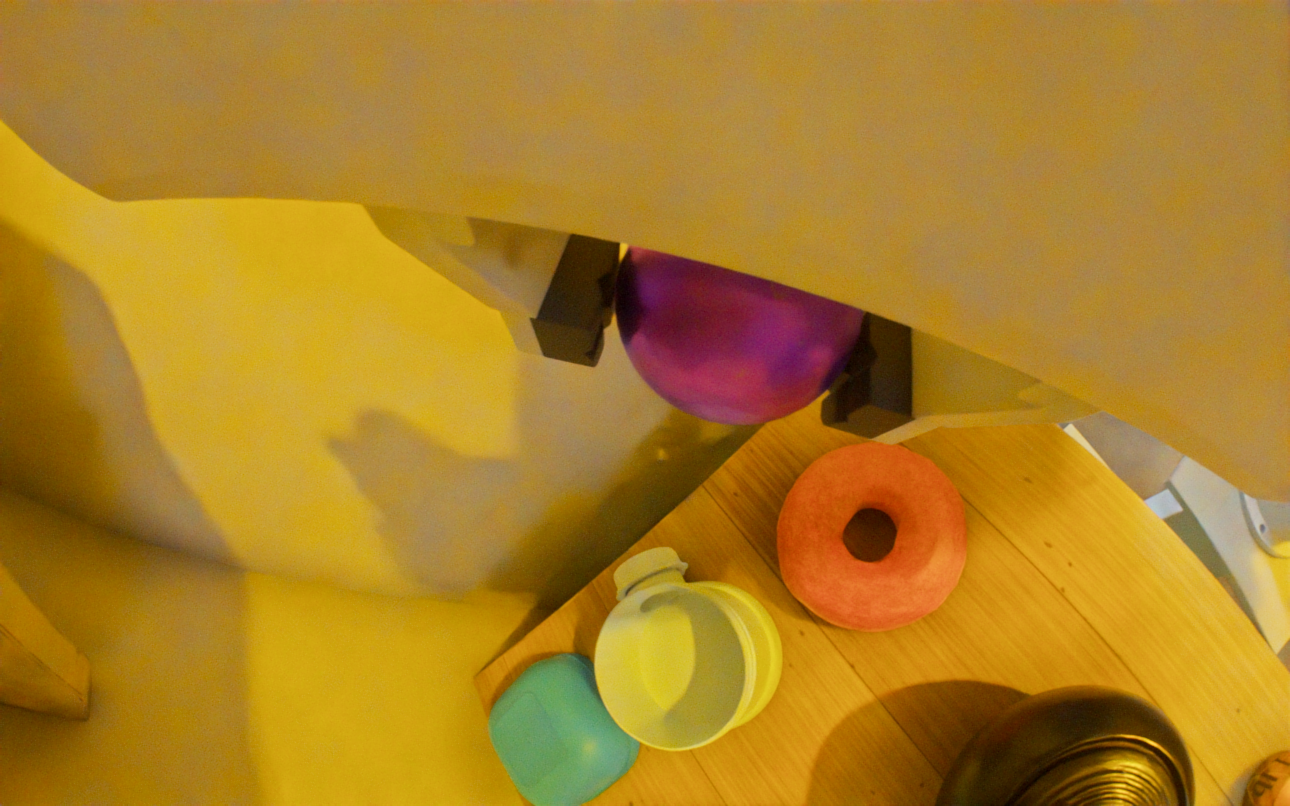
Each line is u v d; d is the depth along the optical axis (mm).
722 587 239
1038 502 174
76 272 82
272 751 149
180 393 141
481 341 224
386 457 235
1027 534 172
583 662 265
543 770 208
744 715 183
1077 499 162
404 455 242
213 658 158
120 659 107
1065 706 93
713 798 195
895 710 173
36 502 99
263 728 155
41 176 52
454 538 314
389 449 233
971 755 109
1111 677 119
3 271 54
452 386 231
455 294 199
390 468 241
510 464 296
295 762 155
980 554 183
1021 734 97
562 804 204
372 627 277
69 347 92
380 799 176
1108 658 124
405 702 249
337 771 171
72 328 90
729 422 68
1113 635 127
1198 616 99
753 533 254
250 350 154
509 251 53
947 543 168
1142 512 138
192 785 98
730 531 263
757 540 251
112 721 83
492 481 297
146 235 98
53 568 95
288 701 181
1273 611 111
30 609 54
